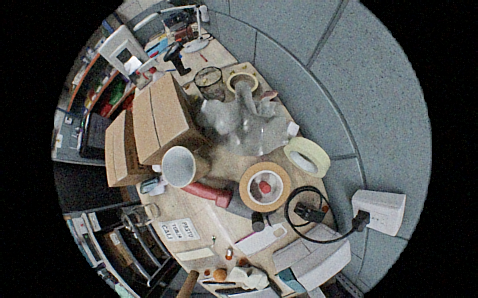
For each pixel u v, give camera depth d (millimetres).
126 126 192
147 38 557
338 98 132
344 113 135
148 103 188
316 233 216
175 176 193
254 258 240
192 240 251
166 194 273
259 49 245
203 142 271
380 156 83
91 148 482
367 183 118
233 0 128
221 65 420
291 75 211
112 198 837
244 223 261
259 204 215
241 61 404
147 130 177
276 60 221
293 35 124
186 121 178
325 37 79
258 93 315
